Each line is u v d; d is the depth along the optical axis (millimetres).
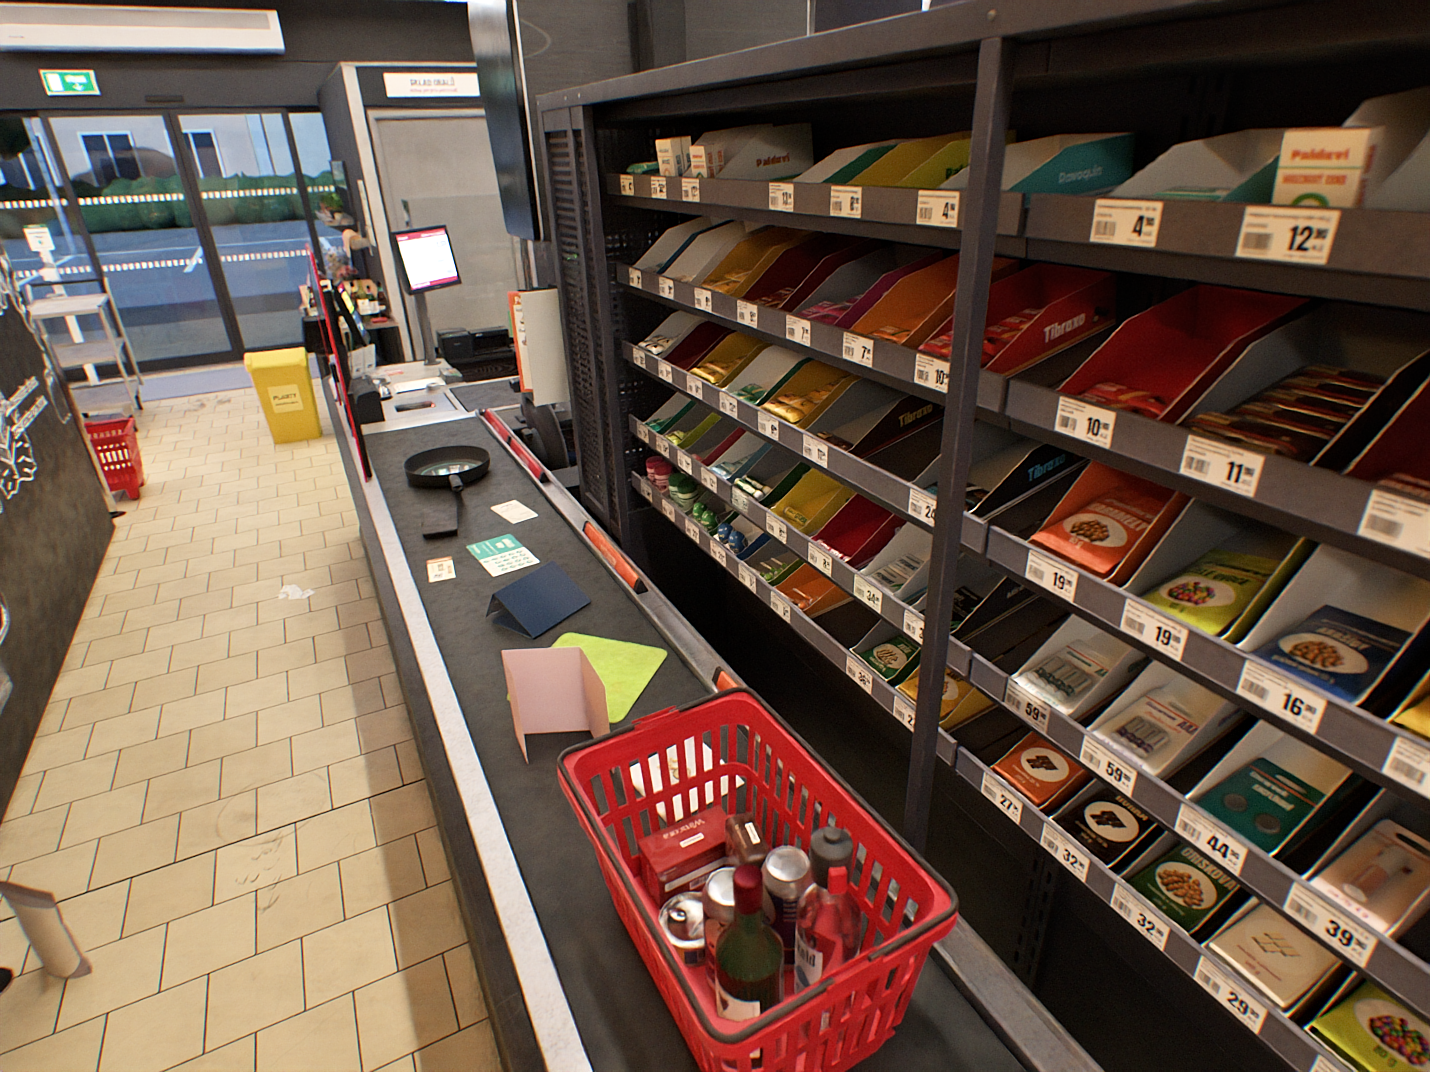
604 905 1144
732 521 1844
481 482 2613
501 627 1818
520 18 2042
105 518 4230
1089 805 1069
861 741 1952
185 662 3187
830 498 1600
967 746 1218
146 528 4363
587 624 1817
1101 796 1078
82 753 2715
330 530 4264
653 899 1146
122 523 4434
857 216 1098
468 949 2003
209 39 6489
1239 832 835
